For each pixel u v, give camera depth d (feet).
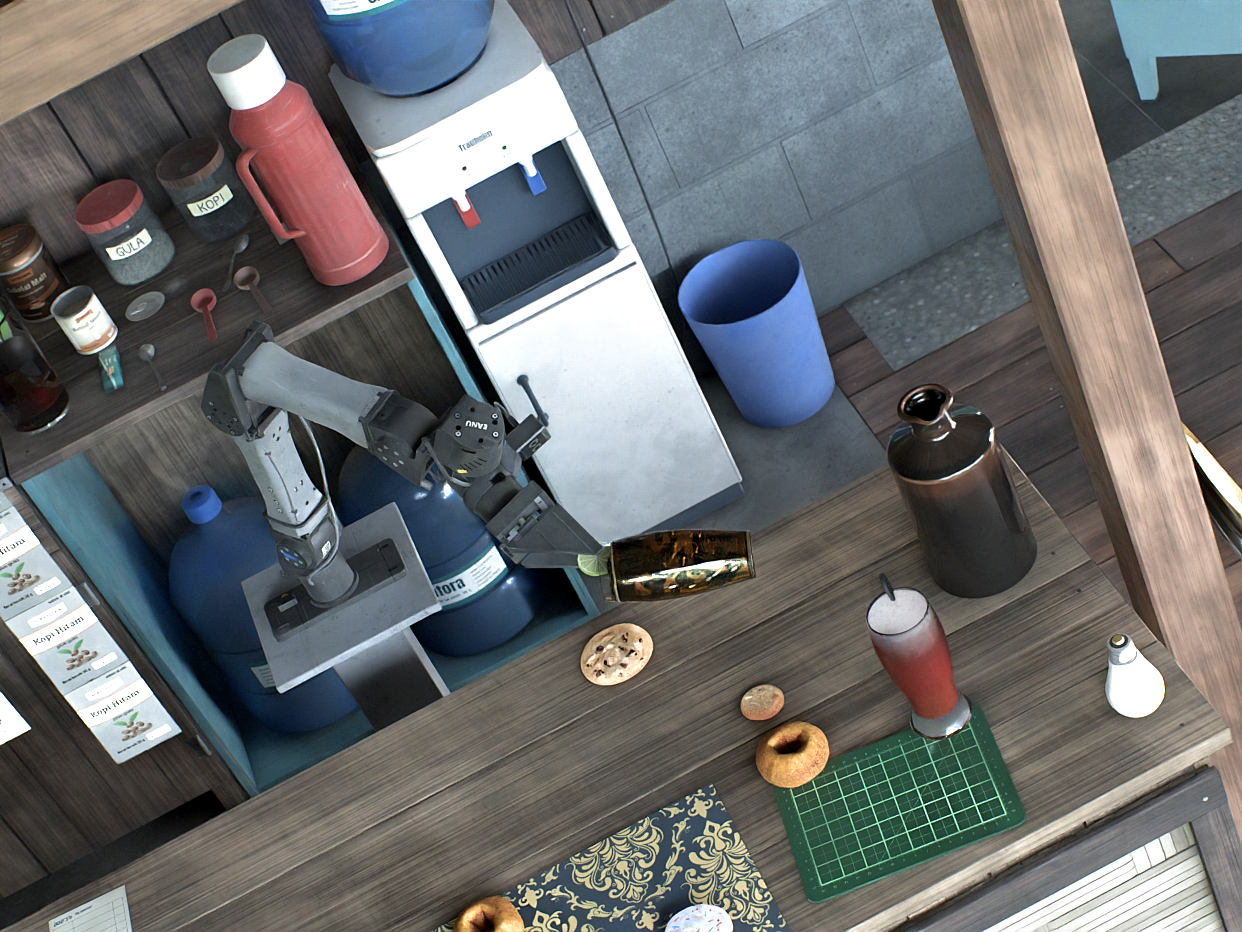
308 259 12.411
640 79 14.087
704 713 9.163
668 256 14.599
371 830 9.343
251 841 9.527
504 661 14.171
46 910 9.658
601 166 14.332
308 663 10.105
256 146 11.871
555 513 8.755
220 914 9.311
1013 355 14.556
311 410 9.074
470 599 13.930
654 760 9.085
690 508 14.437
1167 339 14.205
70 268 13.508
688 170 14.538
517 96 12.496
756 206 14.837
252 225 13.158
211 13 6.633
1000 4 7.359
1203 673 9.350
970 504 8.766
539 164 13.202
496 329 13.253
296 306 12.461
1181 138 15.422
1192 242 14.702
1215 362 13.917
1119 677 8.287
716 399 15.224
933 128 14.927
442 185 12.646
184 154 13.039
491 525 8.732
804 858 8.500
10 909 14.227
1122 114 15.803
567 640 9.698
